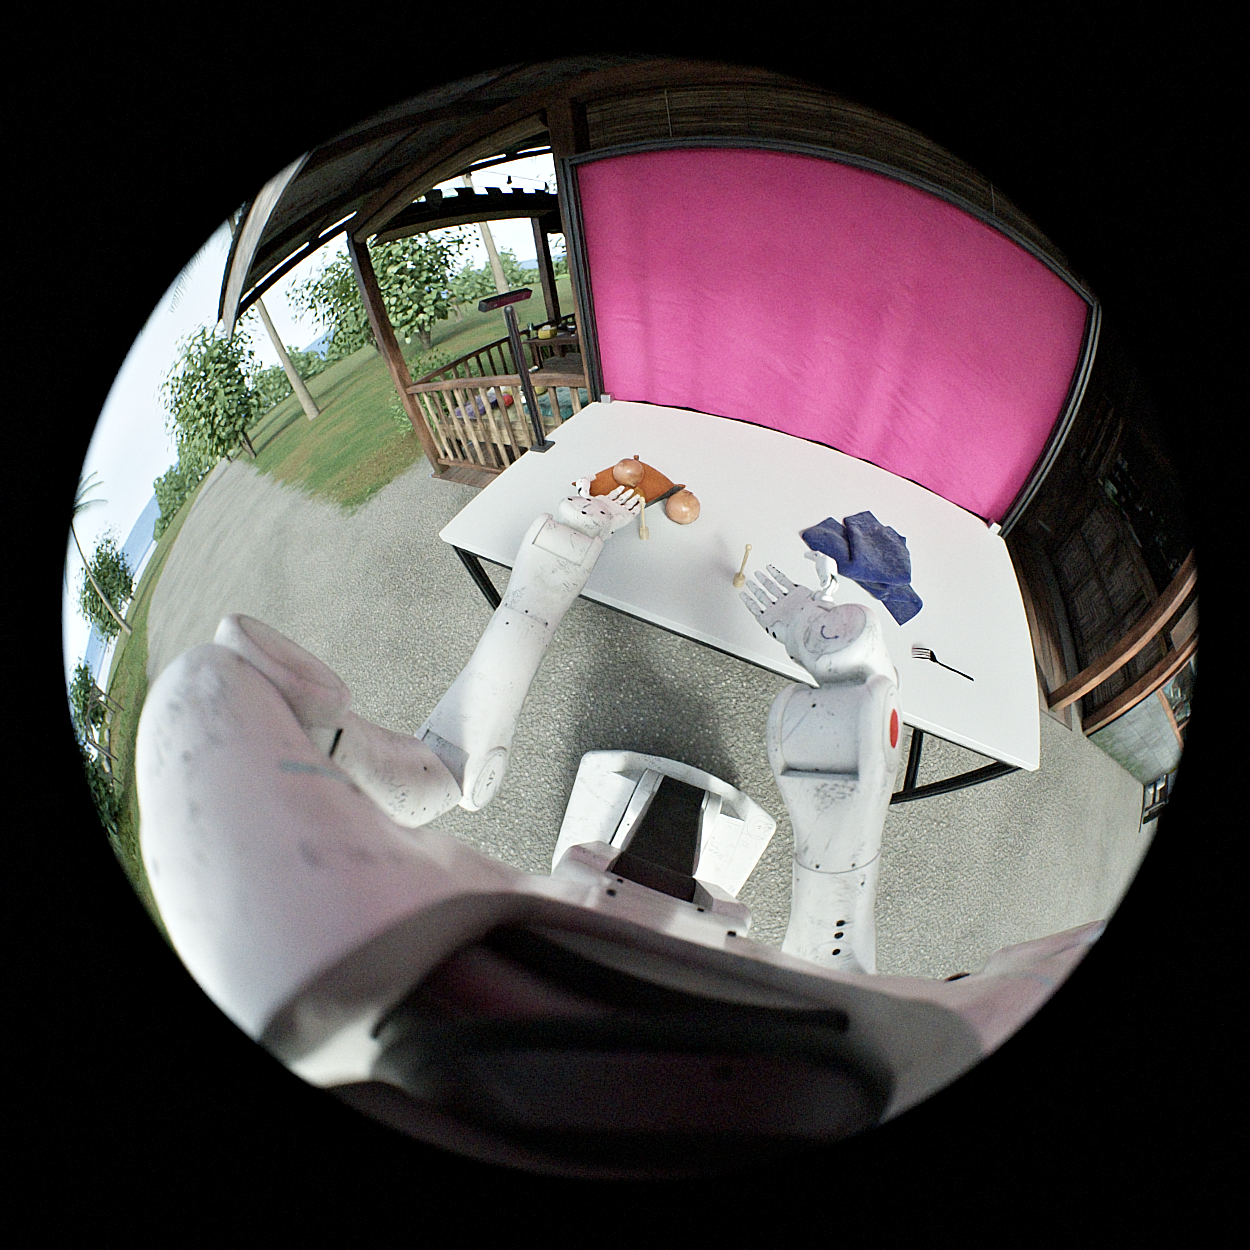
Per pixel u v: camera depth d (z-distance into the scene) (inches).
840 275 18.71
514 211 48.62
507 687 14.21
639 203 19.11
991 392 17.41
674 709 51.05
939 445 27.17
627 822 27.87
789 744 9.30
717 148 9.56
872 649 8.90
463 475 92.37
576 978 2.36
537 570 16.07
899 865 32.73
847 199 10.06
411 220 30.12
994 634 20.67
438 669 57.28
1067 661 41.70
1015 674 18.20
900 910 28.31
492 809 43.92
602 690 53.53
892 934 26.24
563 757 48.08
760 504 30.44
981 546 26.56
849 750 7.69
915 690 19.45
